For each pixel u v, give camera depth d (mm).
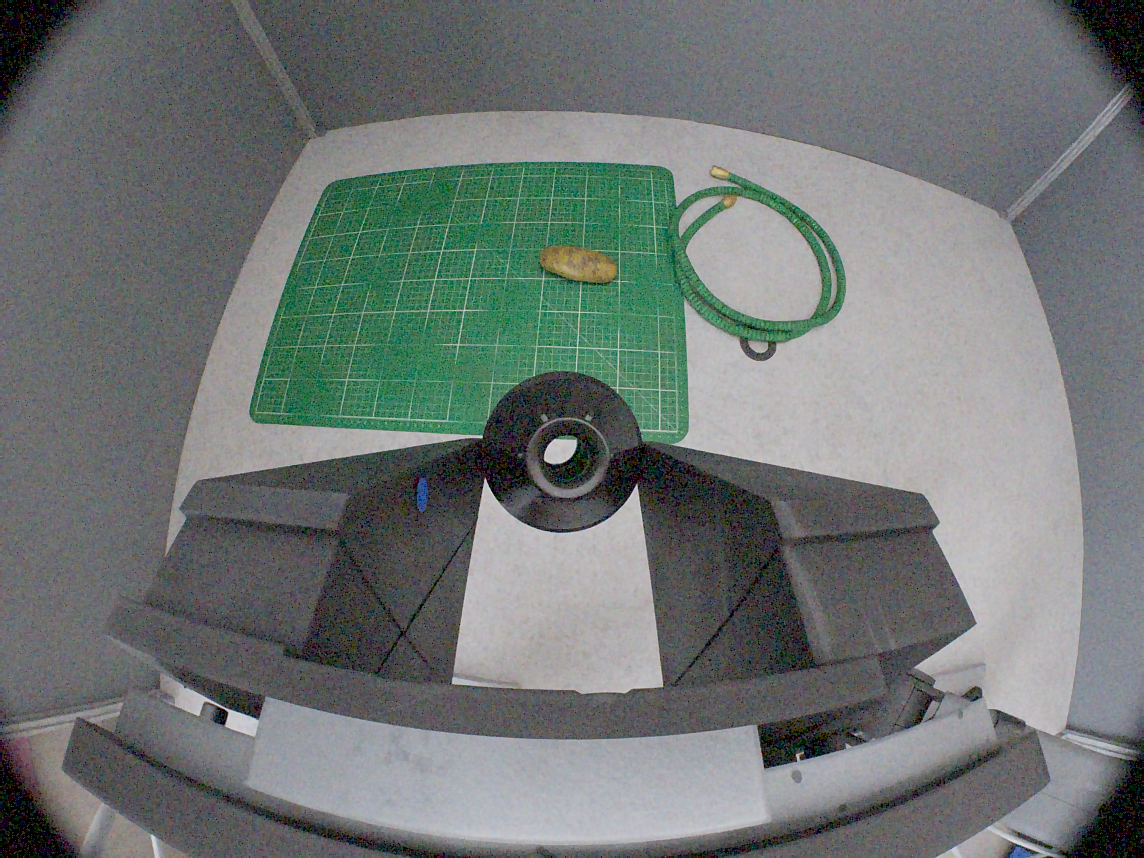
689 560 77
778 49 471
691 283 536
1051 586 410
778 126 617
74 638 284
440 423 509
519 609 453
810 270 557
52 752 368
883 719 188
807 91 530
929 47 366
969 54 341
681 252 533
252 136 531
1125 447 349
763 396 509
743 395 510
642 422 502
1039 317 537
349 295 564
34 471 257
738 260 562
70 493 310
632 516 476
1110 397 385
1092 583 380
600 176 607
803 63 482
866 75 462
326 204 619
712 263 561
